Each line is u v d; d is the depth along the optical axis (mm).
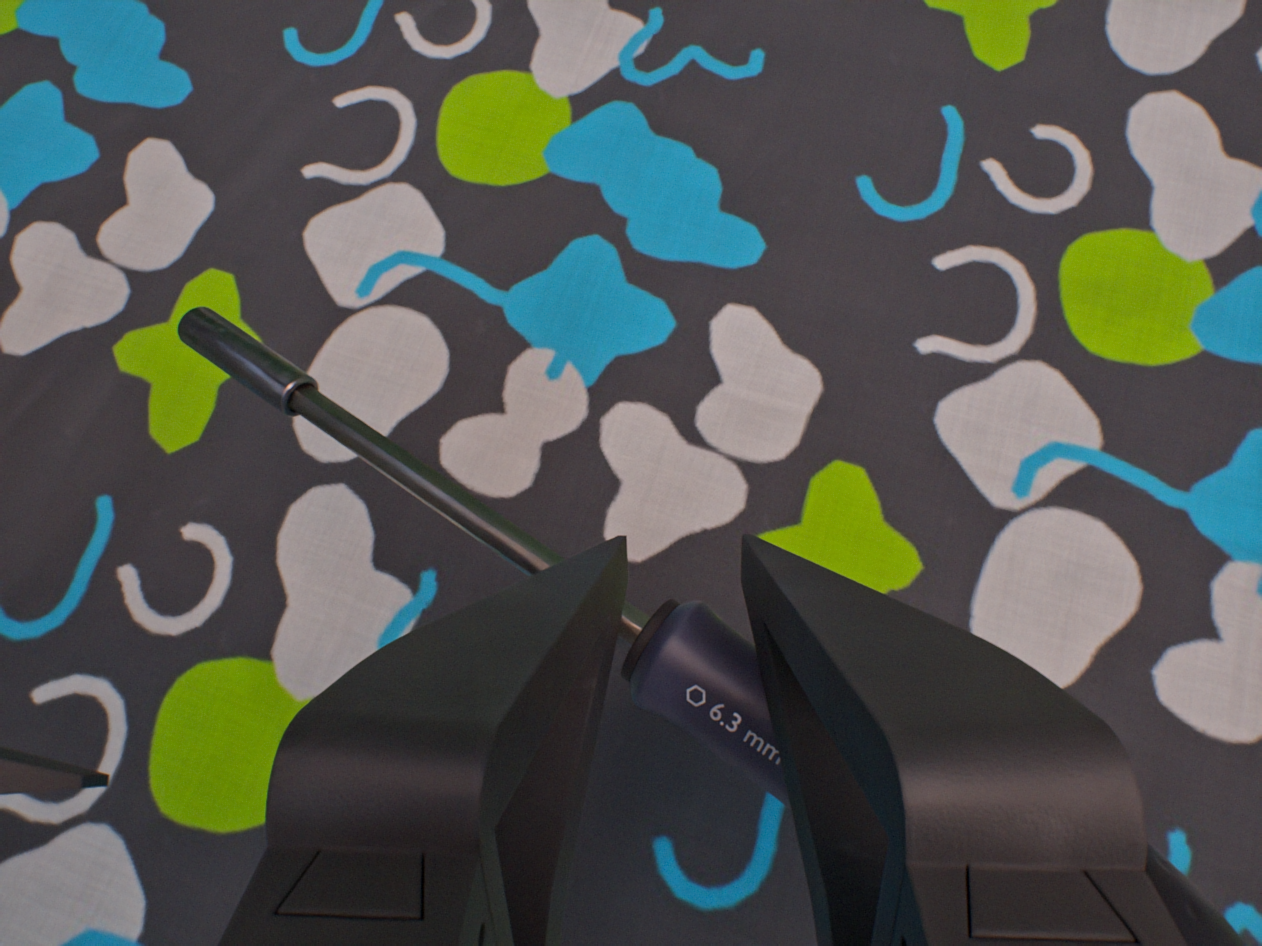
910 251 263
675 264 266
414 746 71
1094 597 231
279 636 239
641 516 243
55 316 272
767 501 243
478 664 86
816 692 94
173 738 232
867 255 263
